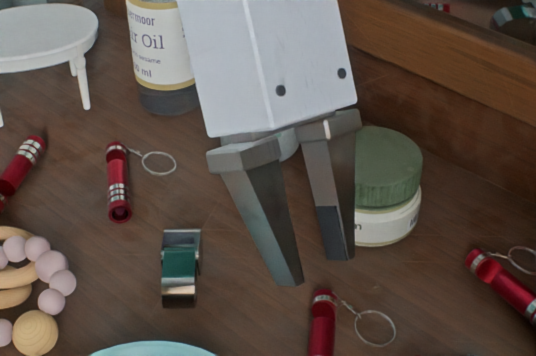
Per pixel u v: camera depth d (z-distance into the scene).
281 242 0.441
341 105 0.452
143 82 0.652
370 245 0.544
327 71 0.445
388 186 0.518
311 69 0.437
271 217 0.437
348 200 0.478
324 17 0.445
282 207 0.442
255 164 0.425
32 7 0.677
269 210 0.436
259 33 0.413
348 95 0.455
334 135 0.466
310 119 0.459
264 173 0.434
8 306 0.484
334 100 0.448
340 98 0.451
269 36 0.417
